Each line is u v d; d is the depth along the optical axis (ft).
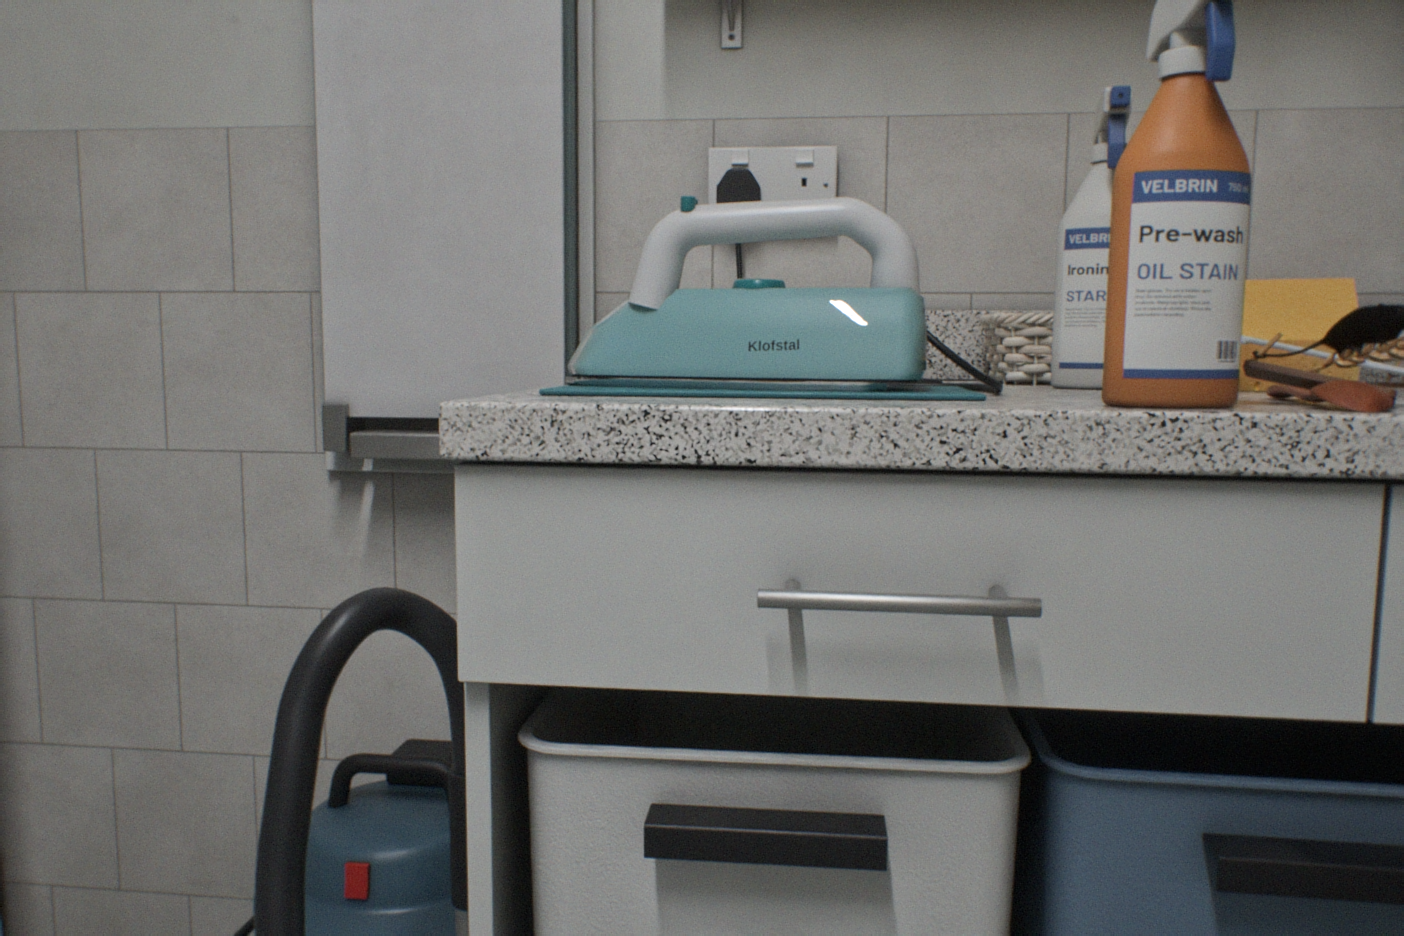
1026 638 2.264
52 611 4.743
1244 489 2.179
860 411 2.214
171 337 4.535
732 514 2.308
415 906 3.633
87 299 4.560
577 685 2.392
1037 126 4.037
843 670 2.318
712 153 4.105
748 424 2.243
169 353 4.544
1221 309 2.225
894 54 4.068
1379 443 2.102
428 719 4.592
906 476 2.256
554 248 4.091
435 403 4.214
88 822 4.840
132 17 4.399
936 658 2.291
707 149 4.189
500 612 2.394
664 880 2.520
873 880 2.468
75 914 4.901
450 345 4.181
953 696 2.296
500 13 4.016
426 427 4.387
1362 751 3.377
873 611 2.159
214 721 4.711
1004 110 4.045
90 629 4.731
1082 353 3.273
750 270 4.222
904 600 2.143
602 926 2.551
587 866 2.535
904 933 2.478
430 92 4.080
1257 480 2.183
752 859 2.362
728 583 2.326
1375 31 3.867
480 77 4.051
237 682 4.677
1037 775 2.613
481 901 2.542
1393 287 3.955
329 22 4.095
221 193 4.439
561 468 2.341
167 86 4.414
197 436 4.571
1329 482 2.163
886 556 2.279
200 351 4.526
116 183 4.487
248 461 4.556
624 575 2.351
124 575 4.683
